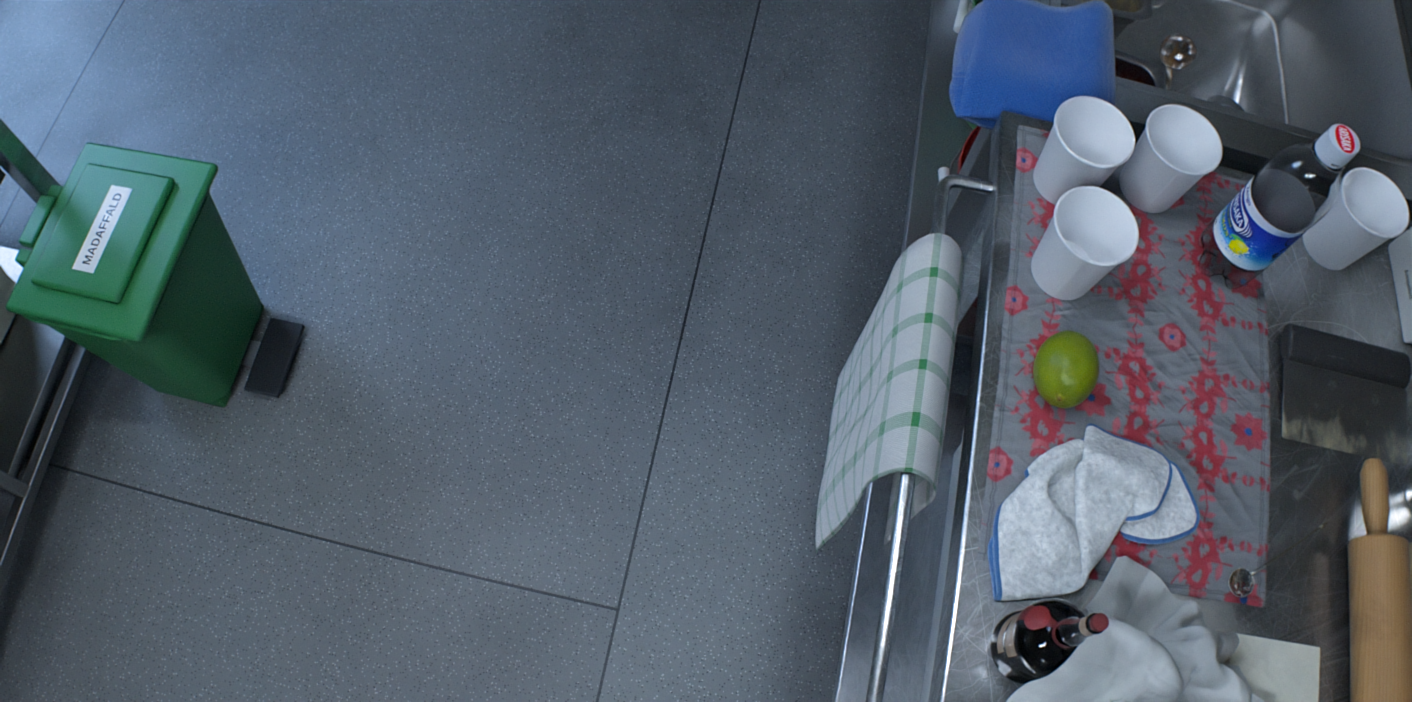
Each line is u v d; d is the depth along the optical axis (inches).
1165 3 58.30
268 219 76.54
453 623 65.82
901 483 34.41
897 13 86.76
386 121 80.31
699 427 71.65
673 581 67.53
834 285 76.27
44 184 58.24
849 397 46.84
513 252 76.21
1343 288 37.49
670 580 67.55
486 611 66.22
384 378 72.02
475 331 73.68
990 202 38.89
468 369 72.55
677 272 76.12
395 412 71.11
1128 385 35.40
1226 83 56.16
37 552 65.87
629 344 73.79
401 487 69.10
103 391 70.65
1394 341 36.71
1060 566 32.57
